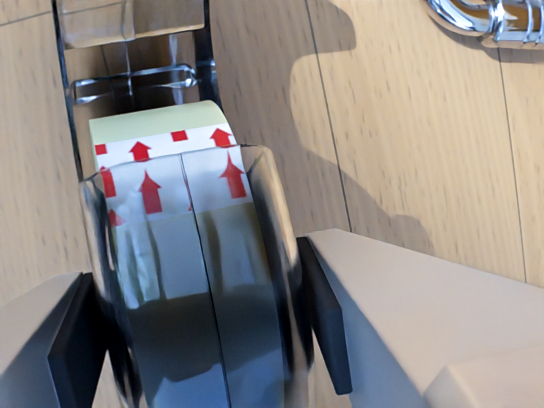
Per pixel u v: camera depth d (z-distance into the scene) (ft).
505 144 0.601
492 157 0.601
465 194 0.603
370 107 0.563
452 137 0.587
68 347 0.306
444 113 0.580
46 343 0.298
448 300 0.243
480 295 0.242
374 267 0.304
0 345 0.271
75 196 0.522
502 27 0.529
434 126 0.581
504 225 0.620
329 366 0.319
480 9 0.530
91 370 0.341
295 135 0.553
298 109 0.549
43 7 0.485
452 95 0.578
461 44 0.570
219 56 0.525
